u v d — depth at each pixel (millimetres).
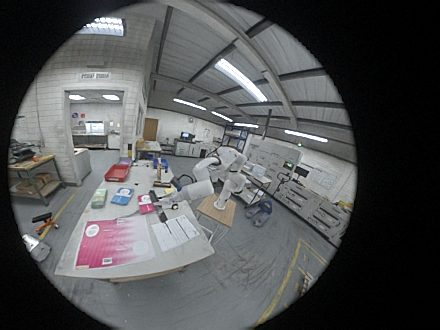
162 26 737
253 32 508
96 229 396
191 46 1217
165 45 1235
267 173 3031
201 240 517
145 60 1068
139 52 879
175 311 378
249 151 3862
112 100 3258
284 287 419
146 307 371
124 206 642
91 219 437
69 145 1146
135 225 525
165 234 521
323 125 1510
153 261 350
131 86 1157
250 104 3281
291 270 582
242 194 2370
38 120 630
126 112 1346
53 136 904
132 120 1451
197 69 2093
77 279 344
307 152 2378
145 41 792
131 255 346
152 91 4128
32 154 636
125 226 493
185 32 862
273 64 953
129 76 1056
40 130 720
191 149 5440
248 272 732
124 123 1421
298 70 716
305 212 1564
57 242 510
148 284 578
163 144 4852
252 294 471
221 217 748
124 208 624
